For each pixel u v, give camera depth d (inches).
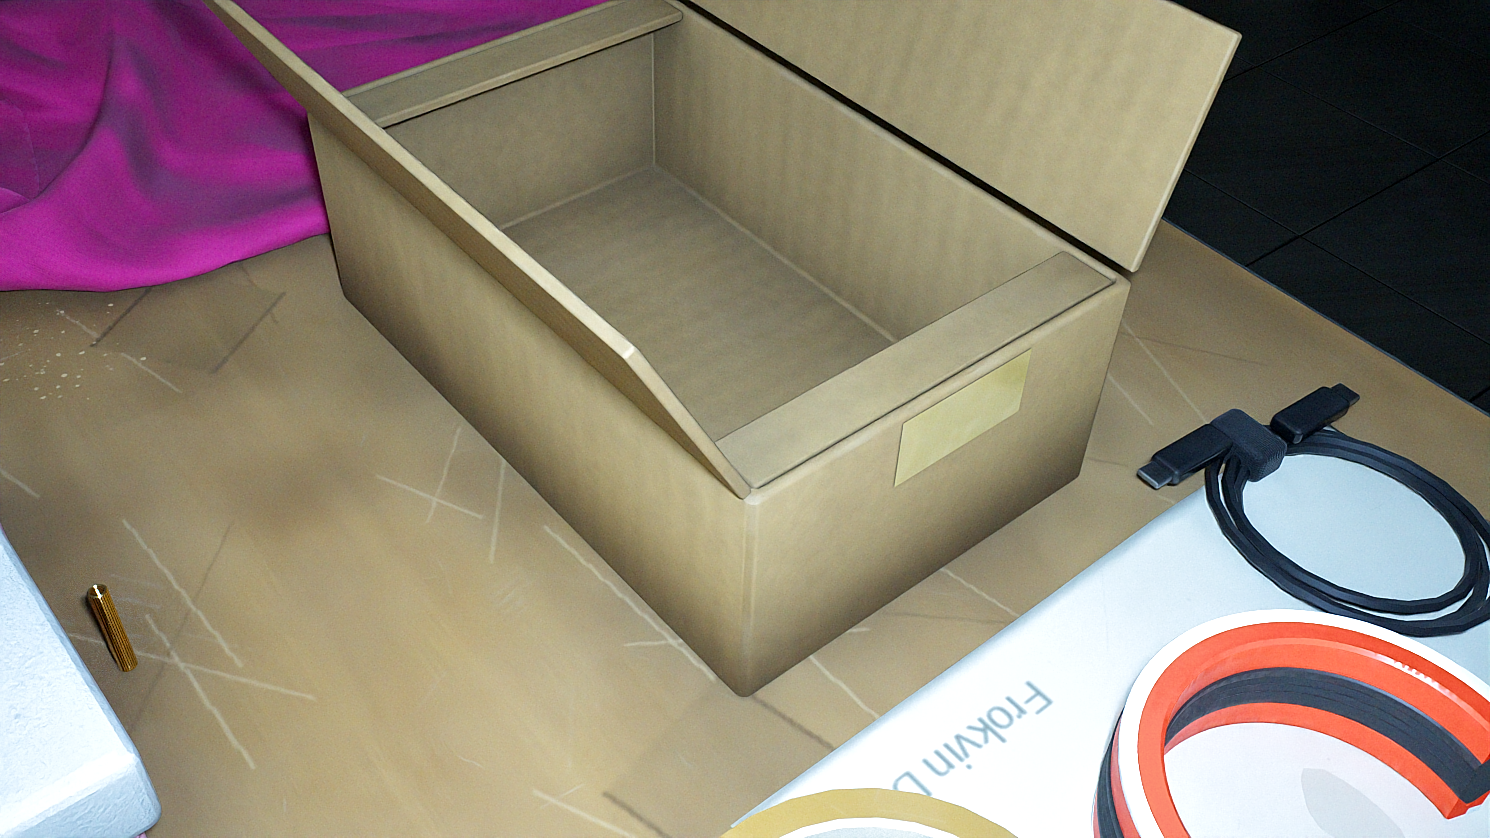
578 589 15.75
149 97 21.23
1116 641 15.41
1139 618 15.65
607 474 14.92
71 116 22.21
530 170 20.13
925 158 16.89
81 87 22.36
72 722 11.82
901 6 16.73
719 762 14.19
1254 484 17.22
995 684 14.97
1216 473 16.81
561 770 14.07
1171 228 21.09
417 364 18.14
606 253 19.99
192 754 14.10
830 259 19.16
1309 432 17.17
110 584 15.62
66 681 12.11
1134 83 14.72
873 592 15.28
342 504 16.58
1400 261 77.39
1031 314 14.82
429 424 17.60
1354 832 13.84
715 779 14.05
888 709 14.71
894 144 17.16
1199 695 13.78
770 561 13.47
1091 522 16.72
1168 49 14.37
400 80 17.85
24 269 18.48
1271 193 81.84
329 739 14.26
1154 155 14.72
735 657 14.35
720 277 19.67
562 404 15.06
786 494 12.99
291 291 19.42
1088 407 16.27
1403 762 14.13
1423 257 77.71
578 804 13.80
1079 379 15.70
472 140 19.17
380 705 14.57
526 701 14.65
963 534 15.96
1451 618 15.58
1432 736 13.68
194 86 22.89
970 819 11.71
